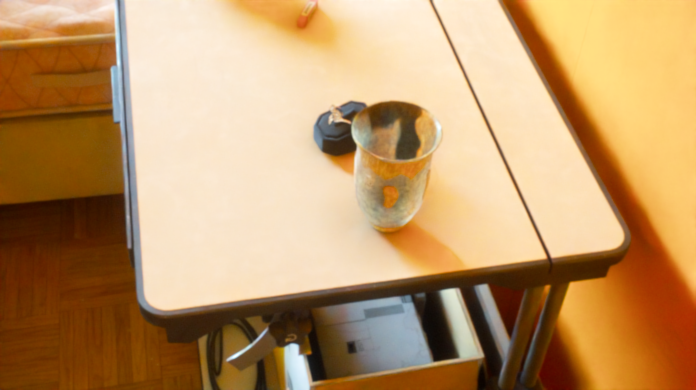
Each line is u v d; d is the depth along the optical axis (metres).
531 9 1.150
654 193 0.900
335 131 0.932
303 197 0.900
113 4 1.534
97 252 1.840
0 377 1.634
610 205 0.906
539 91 1.024
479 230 0.877
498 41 1.086
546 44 1.117
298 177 0.919
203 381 1.508
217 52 1.055
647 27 0.874
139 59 1.041
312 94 1.008
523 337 0.983
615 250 0.865
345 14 1.114
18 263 1.814
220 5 1.119
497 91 1.022
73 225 1.887
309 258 0.846
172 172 0.918
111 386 1.628
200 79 1.020
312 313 1.171
